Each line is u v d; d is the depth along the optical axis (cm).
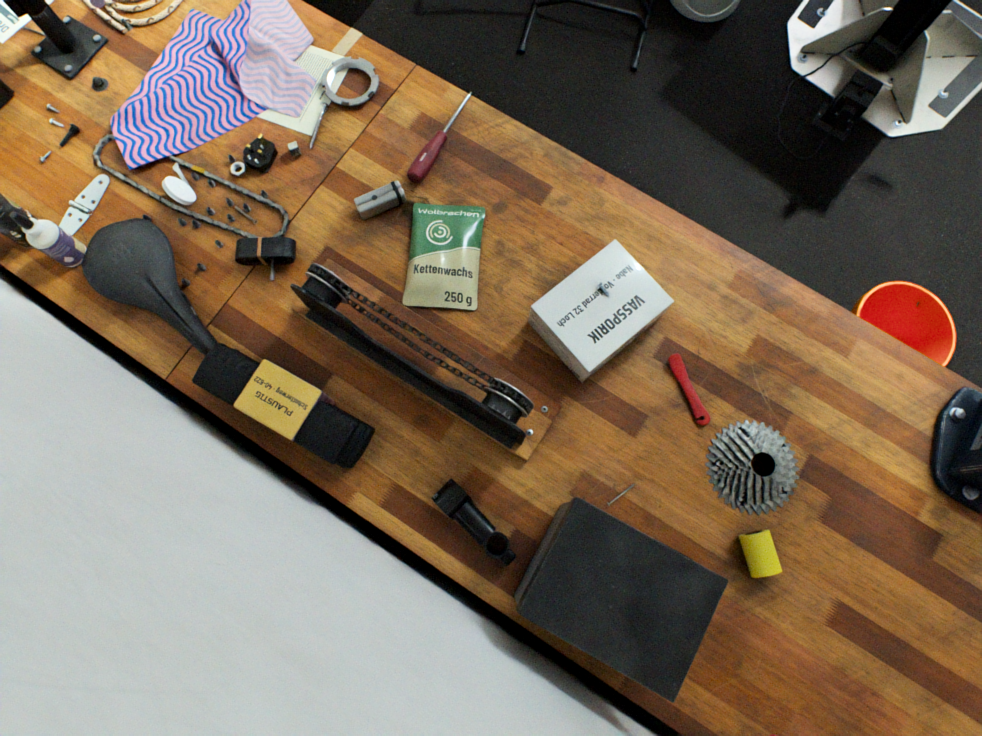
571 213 103.1
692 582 73.1
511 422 82.1
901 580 89.4
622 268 92.7
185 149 105.3
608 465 93.2
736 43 210.8
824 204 196.4
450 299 98.3
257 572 43.3
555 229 102.4
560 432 94.3
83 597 25.0
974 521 91.5
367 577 66.1
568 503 82.2
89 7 112.0
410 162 105.2
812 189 197.7
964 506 92.0
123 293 95.0
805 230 194.2
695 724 84.8
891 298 167.5
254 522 57.1
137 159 103.1
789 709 85.3
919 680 86.2
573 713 66.3
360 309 92.0
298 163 105.0
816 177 198.7
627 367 96.8
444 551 90.1
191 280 99.9
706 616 72.2
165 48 110.3
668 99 205.2
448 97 108.3
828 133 197.6
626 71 207.7
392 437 94.0
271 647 32.5
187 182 103.6
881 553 90.3
